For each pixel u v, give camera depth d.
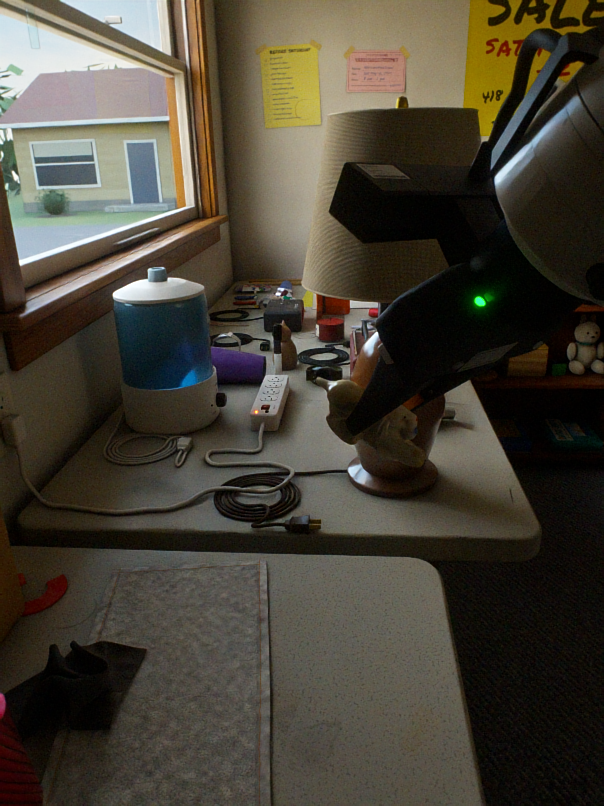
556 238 0.227
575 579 1.877
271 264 2.584
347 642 0.658
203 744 0.542
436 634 0.664
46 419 1.047
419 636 0.662
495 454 1.051
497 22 2.186
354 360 1.185
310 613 0.701
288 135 2.389
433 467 0.983
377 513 0.891
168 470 1.032
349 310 1.981
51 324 1.034
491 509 0.891
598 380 2.389
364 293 0.761
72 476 1.021
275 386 1.285
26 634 0.681
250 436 1.147
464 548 0.835
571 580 1.873
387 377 0.327
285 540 0.854
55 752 0.538
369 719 0.566
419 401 0.375
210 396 1.179
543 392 2.676
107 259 1.360
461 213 0.293
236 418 1.227
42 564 0.800
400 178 0.283
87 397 1.208
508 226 0.256
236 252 2.577
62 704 0.591
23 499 0.975
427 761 0.525
